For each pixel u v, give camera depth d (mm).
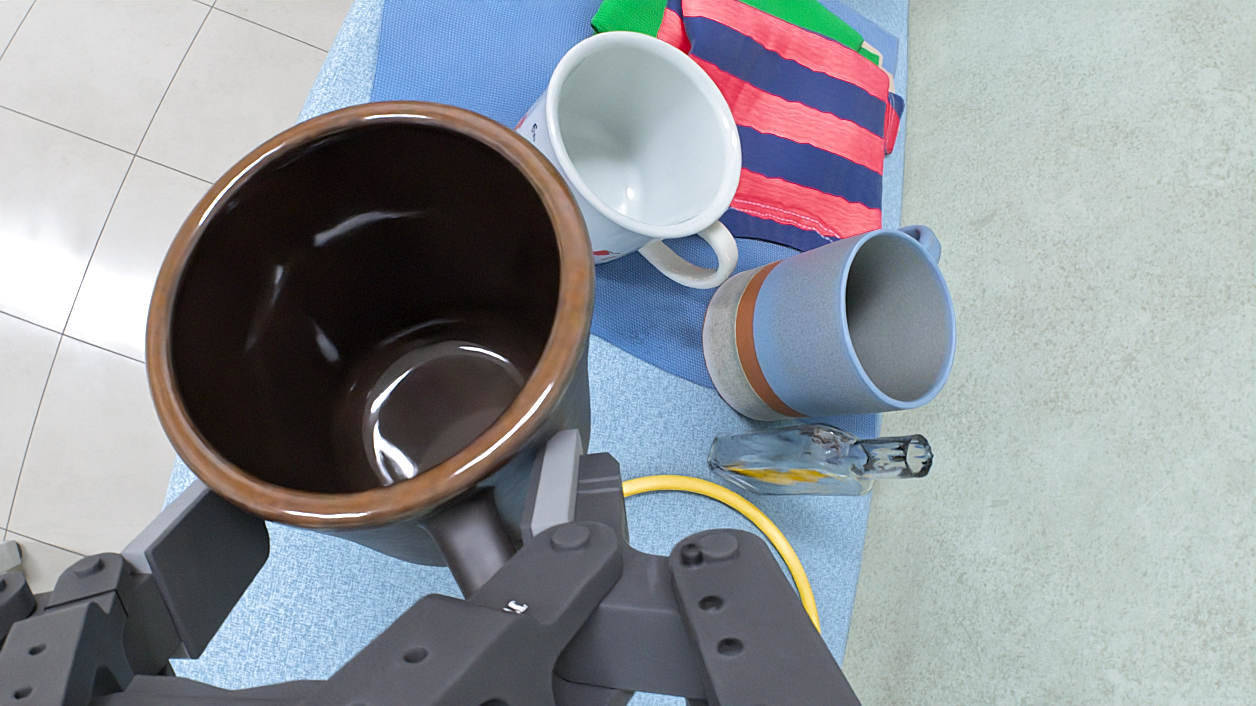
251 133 1098
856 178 439
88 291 945
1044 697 334
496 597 85
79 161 951
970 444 435
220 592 122
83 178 953
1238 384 293
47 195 921
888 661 432
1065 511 363
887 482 485
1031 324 420
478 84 342
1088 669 318
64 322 922
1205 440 302
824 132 423
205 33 1069
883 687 428
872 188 445
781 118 413
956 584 410
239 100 1091
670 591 90
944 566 422
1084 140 415
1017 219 450
